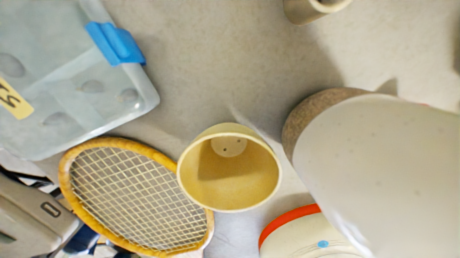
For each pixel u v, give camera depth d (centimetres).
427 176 6.3
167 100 17.7
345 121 10.1
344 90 13.2
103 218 26.3
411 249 6.7
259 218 27.1
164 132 19.6
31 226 30.3
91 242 59.0
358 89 13.0
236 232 29.1
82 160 21.9
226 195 17.1
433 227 6.1
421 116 7.9
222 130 12.0
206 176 17.8
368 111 9.7
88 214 25.8
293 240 23.7
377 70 15.9
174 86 17.0
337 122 10.5
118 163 20.8
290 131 14.9
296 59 15.5
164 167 21.1
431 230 6.2
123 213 27.2
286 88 16.9
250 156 18.9
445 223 5.9
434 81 16.3
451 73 15.9
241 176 18.5
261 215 26.7
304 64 15.7
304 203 25.2
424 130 7.2
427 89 16.6
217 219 27.5
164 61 15.8
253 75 16.3
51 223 32.8
